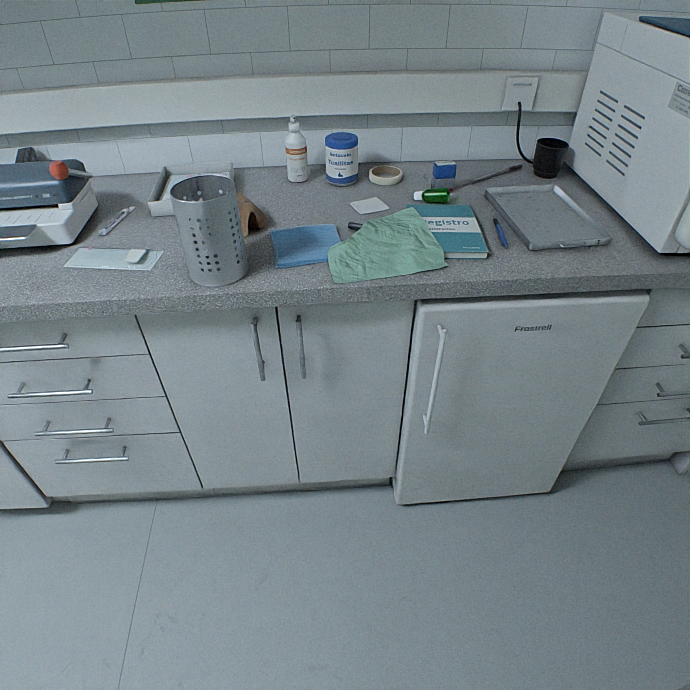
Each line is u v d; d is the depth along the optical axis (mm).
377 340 1096
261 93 1206
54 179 1027
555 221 1128
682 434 1467
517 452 1380
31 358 1054
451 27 1171
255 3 1106
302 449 1356
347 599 1361
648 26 967
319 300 957
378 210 1167
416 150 1382
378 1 1123
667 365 1238
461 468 1414
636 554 1440
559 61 1239
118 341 1040
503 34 1188
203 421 1243
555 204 1194
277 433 1299
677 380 1281
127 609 1336
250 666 1233
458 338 1055
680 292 1065
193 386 1152
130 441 1278
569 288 983
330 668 1230
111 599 1355
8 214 1060
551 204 1194
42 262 1020
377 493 1614
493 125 1347
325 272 977
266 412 1236
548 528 1512
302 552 1465
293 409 1236
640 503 1568
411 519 1544
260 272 979
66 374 1095
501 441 1336
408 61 1219
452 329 1036
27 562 1430
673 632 1269
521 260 1008
